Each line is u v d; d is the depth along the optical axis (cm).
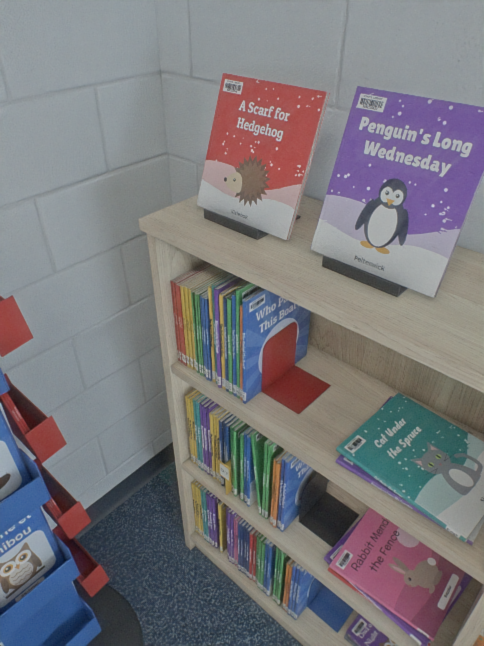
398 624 107.5
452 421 106.7
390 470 94.4
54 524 163.1
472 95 79.9
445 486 91.5
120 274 141.2
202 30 110.1
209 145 98.7
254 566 148.2
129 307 149.4
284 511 121.4
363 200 80.4
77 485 163.9
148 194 137.2
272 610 146.9
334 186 83.2
